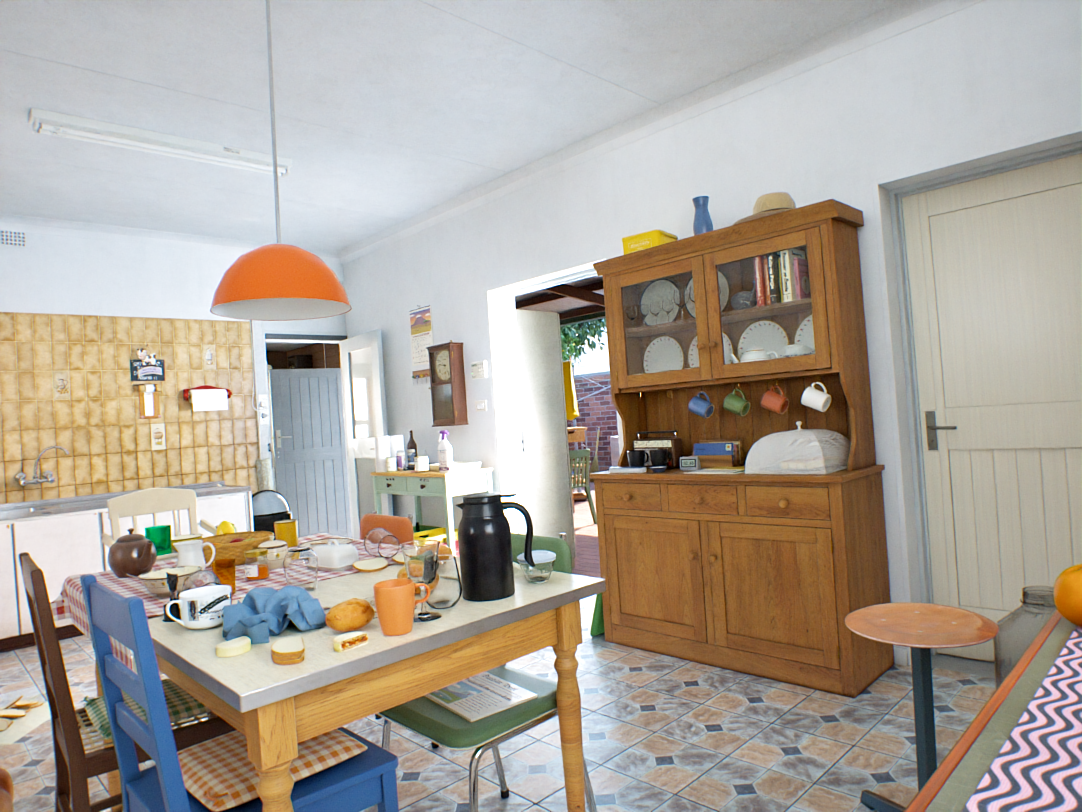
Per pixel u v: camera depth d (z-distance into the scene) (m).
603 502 3.517
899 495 2.923
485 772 2.290
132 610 1.176
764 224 2.982
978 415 2.863
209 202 4.585
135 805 1.404
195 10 2.497
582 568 5.274
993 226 2.804
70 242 4.783
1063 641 0.686
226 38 2.697
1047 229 2.670
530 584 1.738
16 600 4.011
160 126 3.410
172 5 2.454
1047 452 2.699
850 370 2.834
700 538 3.121
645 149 3.803
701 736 2.436
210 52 2.787
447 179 4.508
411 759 2.414
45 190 4.111
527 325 5.113
